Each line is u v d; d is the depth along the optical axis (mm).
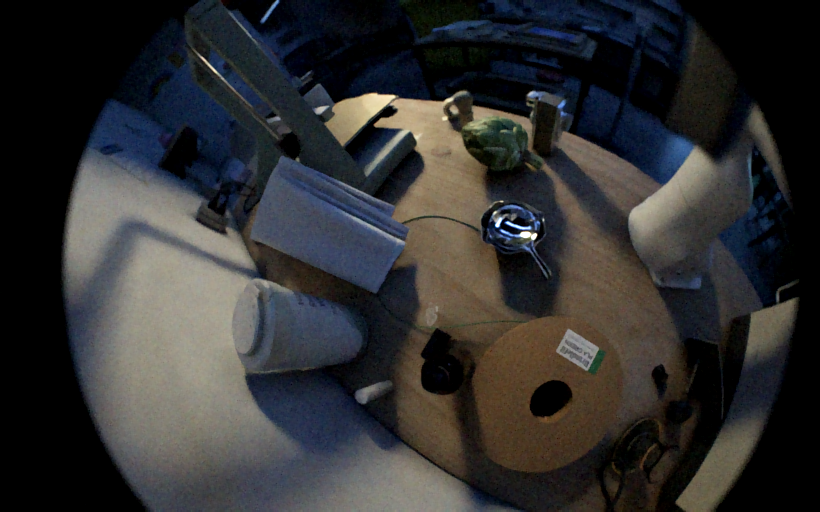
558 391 229
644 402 178
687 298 189
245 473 77
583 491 158
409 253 360
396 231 328
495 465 225
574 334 200
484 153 301
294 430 172
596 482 157
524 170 346
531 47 654
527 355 210
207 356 152
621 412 190
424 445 262
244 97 1269
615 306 242
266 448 121
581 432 161
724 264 147
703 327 157
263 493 72
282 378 240
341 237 286
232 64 79
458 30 914
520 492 195
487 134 277
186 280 202
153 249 148
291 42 2622
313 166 268
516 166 319
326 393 282
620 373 167
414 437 270
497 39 708
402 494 164
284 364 188
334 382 325
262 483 81
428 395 286
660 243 191
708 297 163
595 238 278
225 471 63
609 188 289
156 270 139
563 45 545
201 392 108
